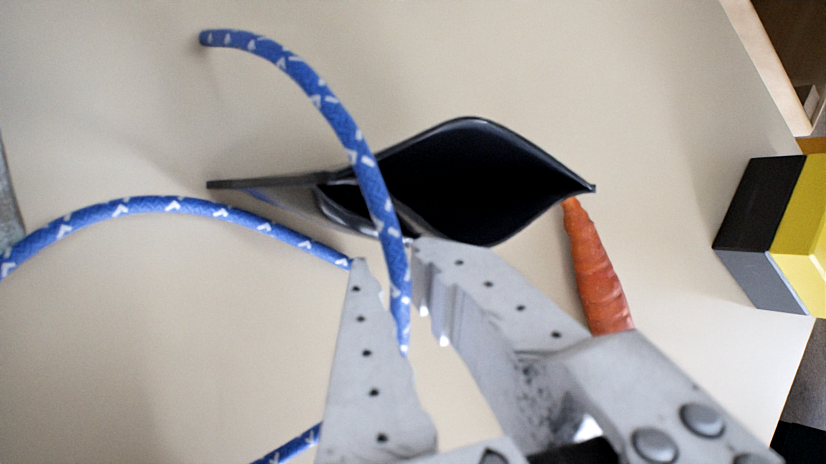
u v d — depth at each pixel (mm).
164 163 191
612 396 98
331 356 227
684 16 336
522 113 273
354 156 134
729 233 358
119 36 182
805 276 336
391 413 107
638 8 314
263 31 206
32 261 173
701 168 353
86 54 177
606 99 304
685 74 339
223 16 199
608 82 304
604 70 302
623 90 311
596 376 101
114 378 186
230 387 206
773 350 411
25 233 164
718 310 371
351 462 99
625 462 91
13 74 168
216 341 203
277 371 215
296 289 218
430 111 246
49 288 175
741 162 376
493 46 262
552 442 113
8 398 171
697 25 343
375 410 108
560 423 110
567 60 287
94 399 183
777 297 369
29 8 169
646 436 91
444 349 256
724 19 358
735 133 371
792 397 2033
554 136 285
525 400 119
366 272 141
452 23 249
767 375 408
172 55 191
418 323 248
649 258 330
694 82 345
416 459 92
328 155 222
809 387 2098
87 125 179
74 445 181
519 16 269
